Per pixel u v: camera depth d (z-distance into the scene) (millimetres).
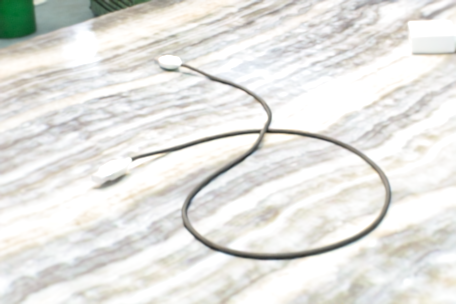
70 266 521
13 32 1437
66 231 561
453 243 516
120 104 766
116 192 608
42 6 1630
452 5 993
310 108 728
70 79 837
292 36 916
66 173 642
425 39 829
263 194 591
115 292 492
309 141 666
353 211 561
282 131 682
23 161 667
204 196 594
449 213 550
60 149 684
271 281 493
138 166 645
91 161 659
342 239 523
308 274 497
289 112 723
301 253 512
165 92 786
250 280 495
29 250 542
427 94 741
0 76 862
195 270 509
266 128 678
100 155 668
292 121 705
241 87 776
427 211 554
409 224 541
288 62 840
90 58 894
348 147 645
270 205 576
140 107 756
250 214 567
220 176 621
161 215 573
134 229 558
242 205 579
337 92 758
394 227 539
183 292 488
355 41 888
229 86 789
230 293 484
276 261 512
